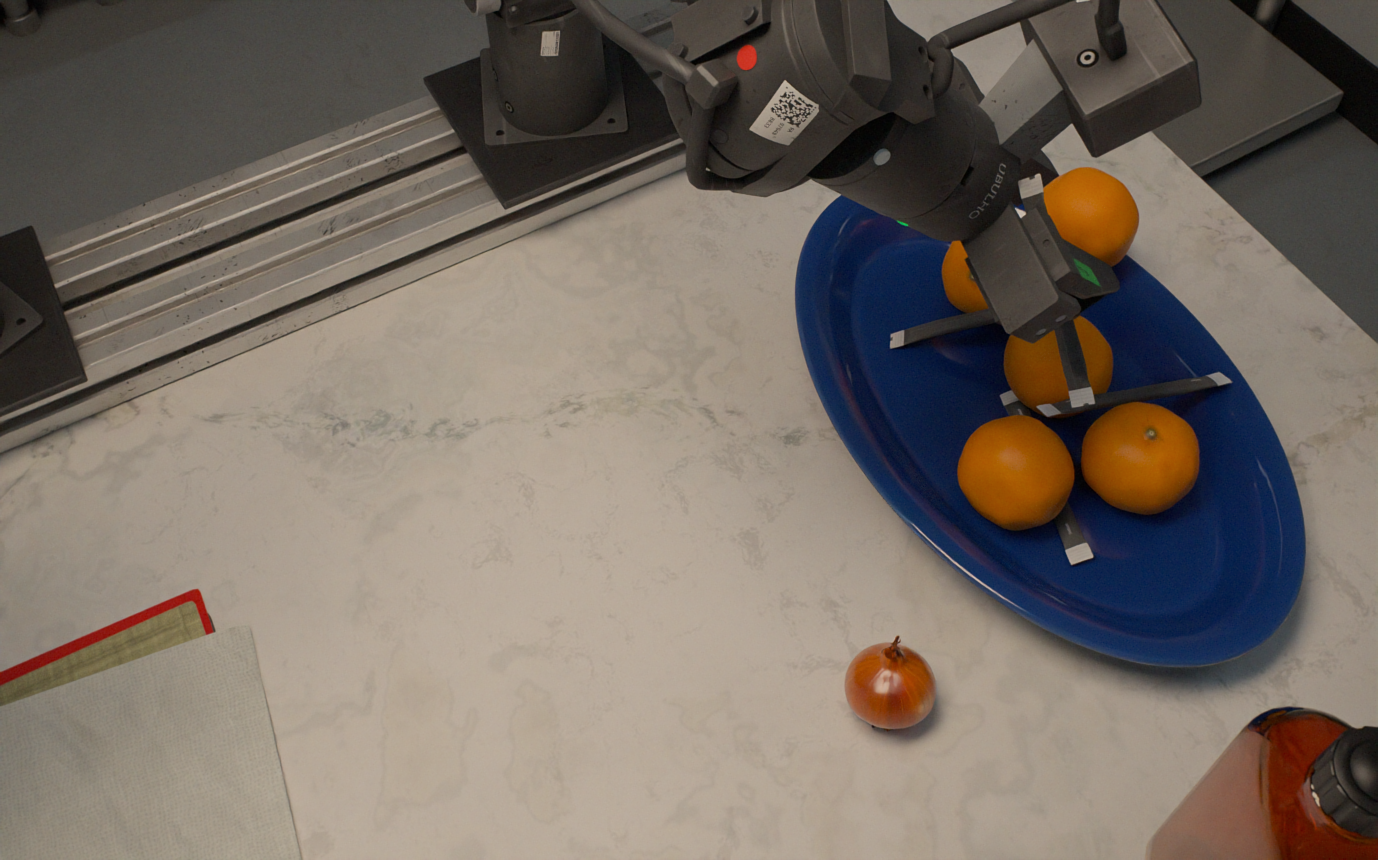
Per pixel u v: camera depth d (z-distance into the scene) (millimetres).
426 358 814
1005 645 698
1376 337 1743
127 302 792
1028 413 758
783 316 825
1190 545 716
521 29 782
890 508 746
